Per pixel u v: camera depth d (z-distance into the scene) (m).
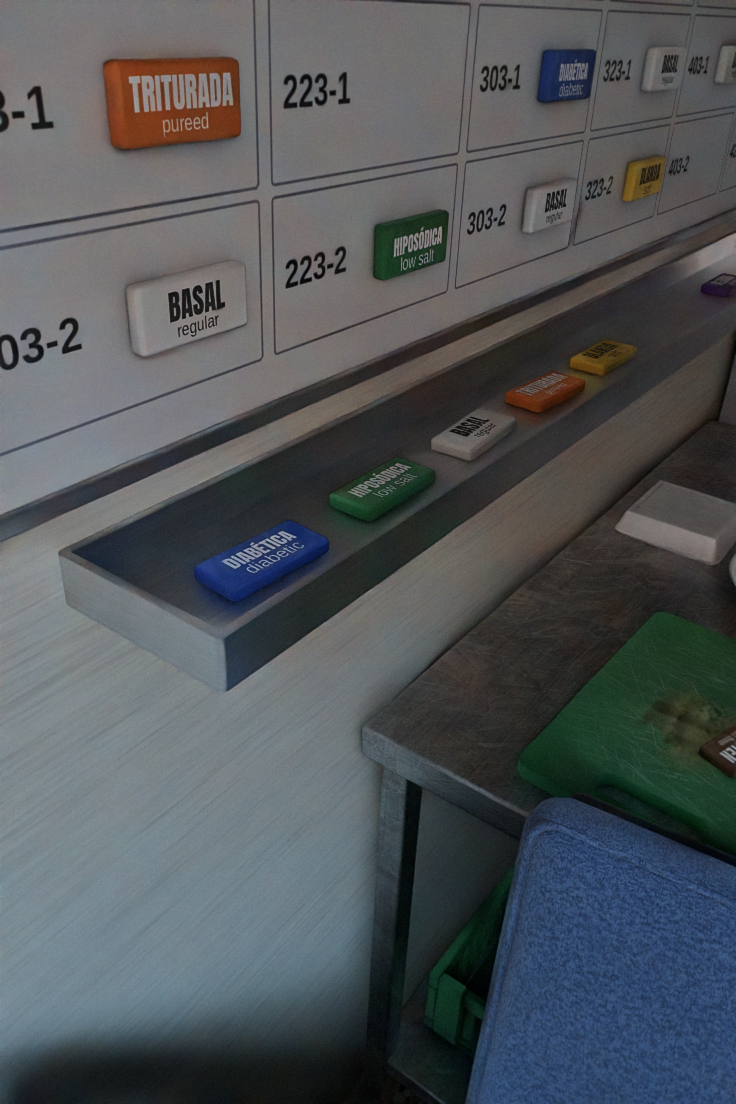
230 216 0.490
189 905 0.721
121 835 0.620
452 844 1.203
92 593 0.479
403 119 0.582
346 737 0.845
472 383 0.792
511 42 0.652
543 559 1.116
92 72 0.396
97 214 0.422
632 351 0.875
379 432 0.696
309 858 0.868
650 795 0.740
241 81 0.465
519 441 0.630
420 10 0.559
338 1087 1.161
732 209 1.206
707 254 1.206
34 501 0.449
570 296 0.919
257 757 0.729
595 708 0.825
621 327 0.970
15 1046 0.604
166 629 0.449
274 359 0.559
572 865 0.526
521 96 0.687
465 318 0.732
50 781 0.546
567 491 1.104
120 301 0.450
